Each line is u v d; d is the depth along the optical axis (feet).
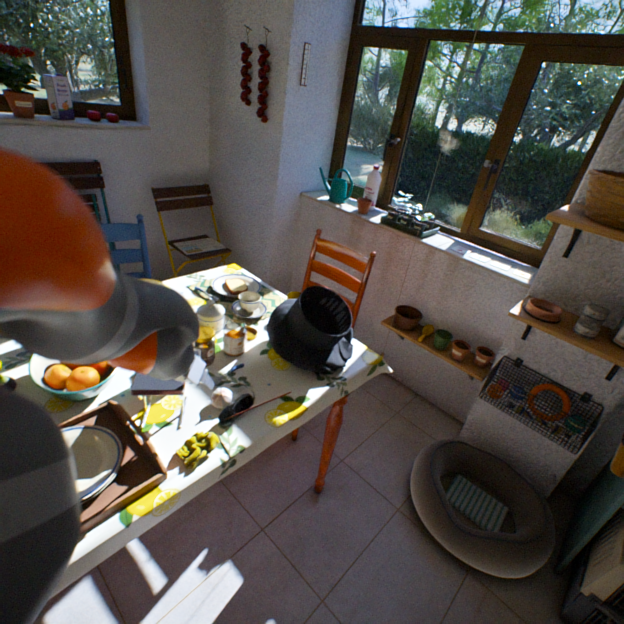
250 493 5.414
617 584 4.064
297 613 4.287
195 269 10.292
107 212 7.749
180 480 2.757
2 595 0.731
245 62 7.280
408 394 7.732
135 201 8.329
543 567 5.144
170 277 8.913
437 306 6.946
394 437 6.700
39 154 6.769
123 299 1.516
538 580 4.992
